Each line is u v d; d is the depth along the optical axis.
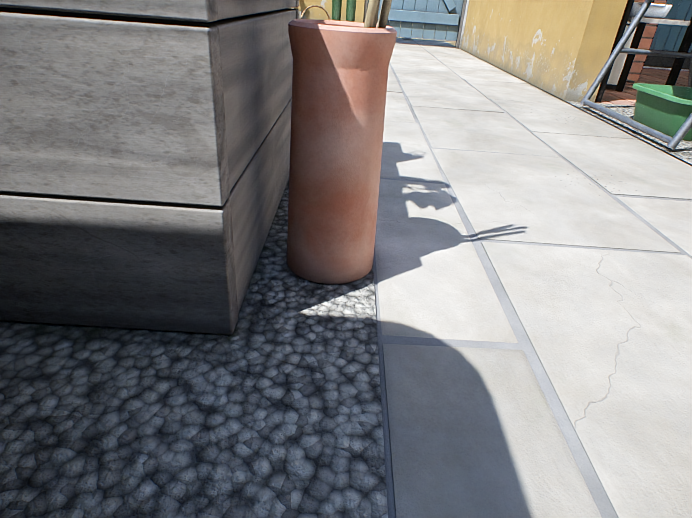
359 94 0.555
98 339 0.544
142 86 0.418
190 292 0.532
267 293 0.650
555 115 1.916
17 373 0.490
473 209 0.972
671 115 1.672
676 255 0.846
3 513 0.363
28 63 0.409
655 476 0.434
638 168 1.320
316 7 4.328
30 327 0.554
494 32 3.447
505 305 0.672
